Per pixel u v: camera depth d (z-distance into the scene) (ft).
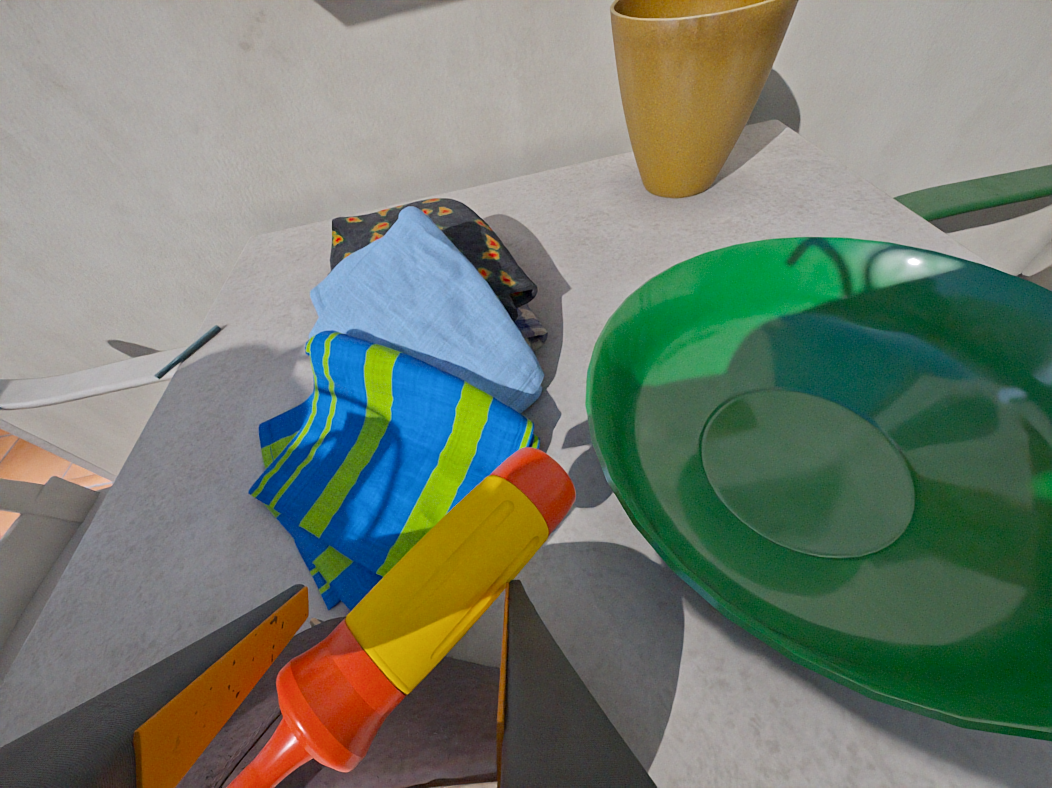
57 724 0.235
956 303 0.749
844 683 0.409
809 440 0.806
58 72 1.425
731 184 1.450
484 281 0.951
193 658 0.296
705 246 1.259
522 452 0.493
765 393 0.887
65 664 0.787
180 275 2.046
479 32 1.483
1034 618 0.534
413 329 0.949
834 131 1.908
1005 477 0.665
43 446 2.884
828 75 1.728
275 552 0.861
